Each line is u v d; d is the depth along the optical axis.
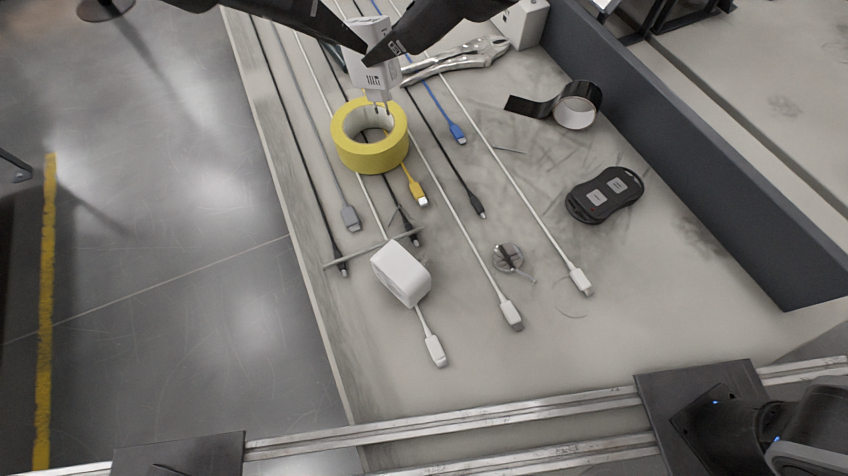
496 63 0.676
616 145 0.584
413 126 0.611
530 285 0.481
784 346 0.440
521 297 0.474
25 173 1.650
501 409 0.397
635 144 0.573
